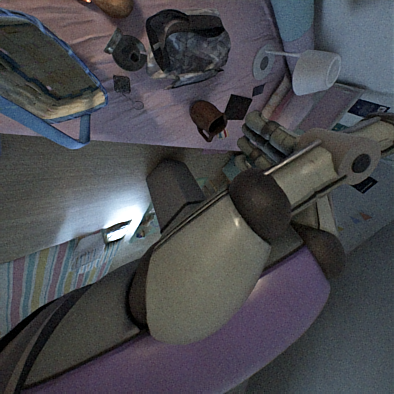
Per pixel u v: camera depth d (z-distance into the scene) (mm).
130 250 2109
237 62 613
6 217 844
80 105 309
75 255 1250
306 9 512
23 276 1162
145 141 554
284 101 886
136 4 320
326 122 1025
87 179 1029
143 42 368
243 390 2352
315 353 1876
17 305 1306
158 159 1371
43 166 813
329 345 1808
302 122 1134
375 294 1816
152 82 439
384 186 2653
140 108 460
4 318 1297
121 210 1461
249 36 572
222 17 460
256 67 689
